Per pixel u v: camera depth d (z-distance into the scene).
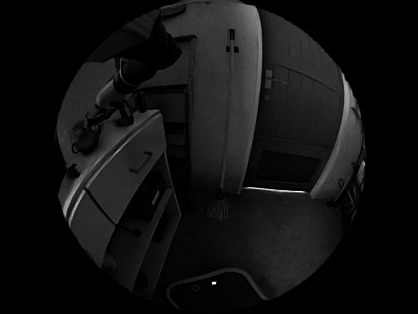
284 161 1.090
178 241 0.901
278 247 0.813
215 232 0.979
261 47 0.560
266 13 0.364
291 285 0.413
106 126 0.451
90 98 0.464
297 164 1.076
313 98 0.723
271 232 0.941
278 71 0.700
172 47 0.147
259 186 1.294
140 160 0.448
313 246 0.705
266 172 1.196
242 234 0.956
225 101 0.826
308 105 0.770
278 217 1.052
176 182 1.367
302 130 0.897
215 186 1.287
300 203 1.142
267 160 1.121
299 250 0.731
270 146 1.026
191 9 0.416
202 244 0.892
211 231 0.987
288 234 0.893
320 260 0.500
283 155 1.059
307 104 0.769
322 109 0.741
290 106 0.822
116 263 0.367
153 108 0.939
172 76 0.777
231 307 0.276
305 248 0.724
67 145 0.247
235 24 0.489
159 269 0.632
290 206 1.131
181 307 0.265
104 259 0.290
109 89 0.176
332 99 0.649
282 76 0.713
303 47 0.494
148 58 0.129
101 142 0.346
